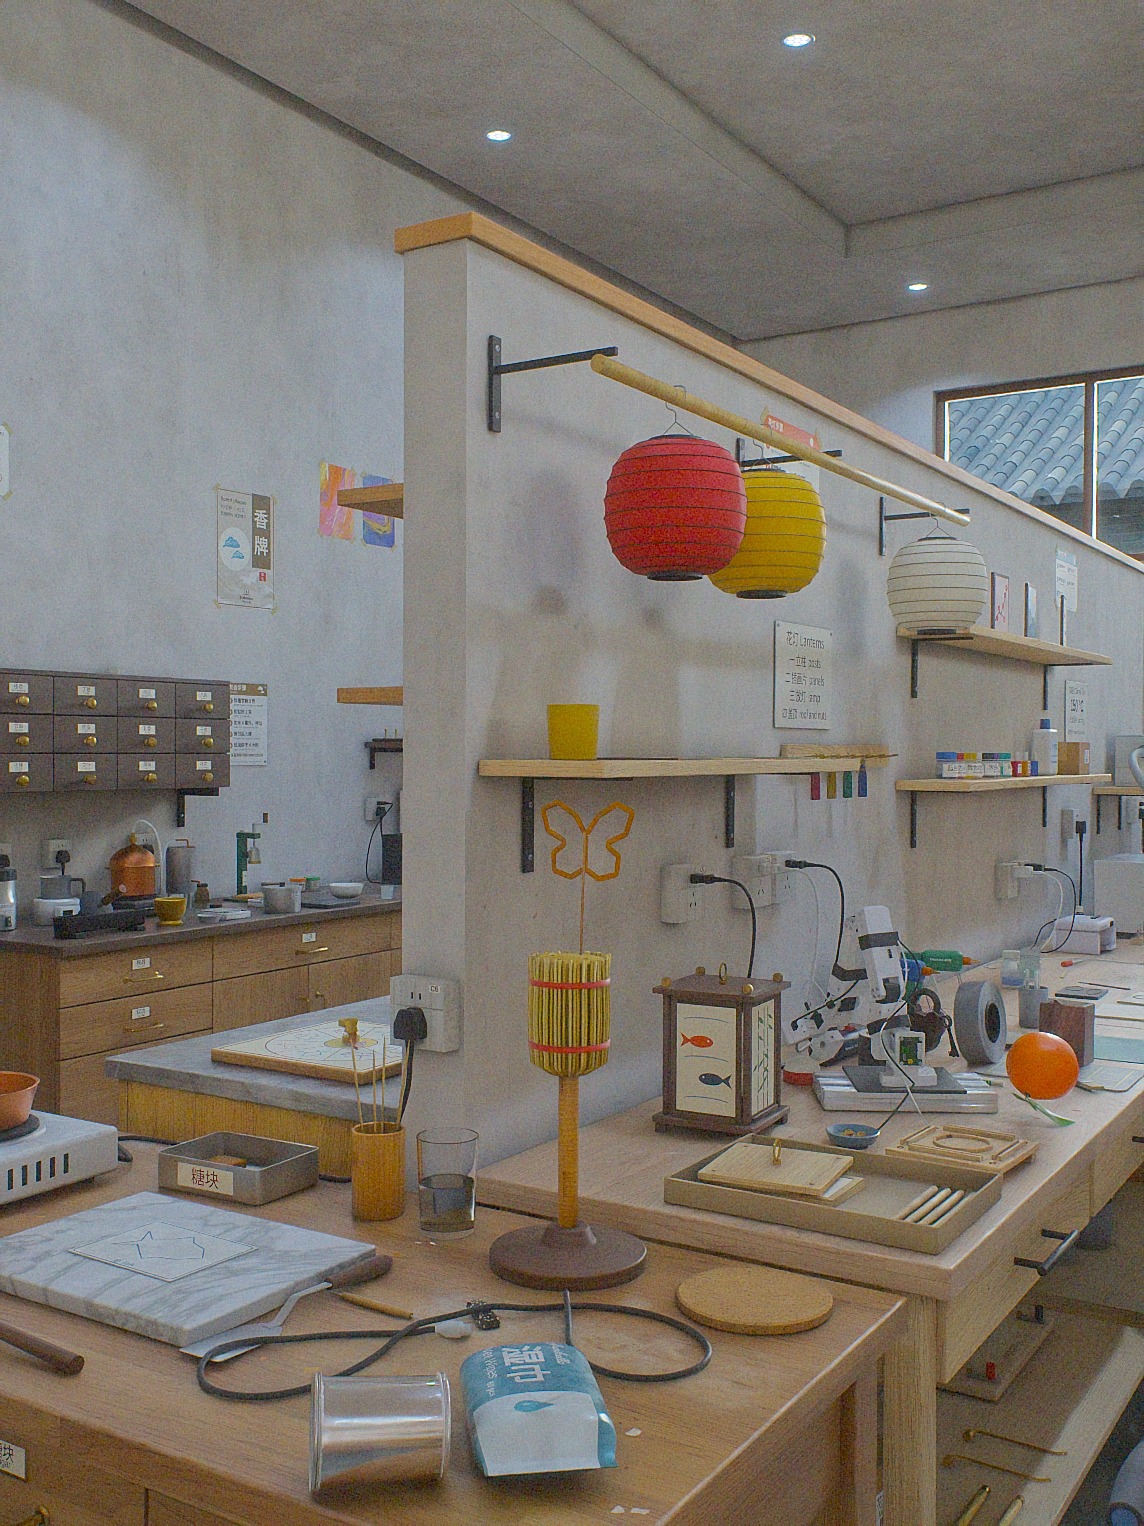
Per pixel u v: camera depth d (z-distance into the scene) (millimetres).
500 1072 1916
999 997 2553
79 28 4700
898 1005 2254
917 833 3279
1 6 4460
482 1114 1883
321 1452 1069
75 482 4698
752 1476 1188
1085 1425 2409
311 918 4762
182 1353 1350
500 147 5806
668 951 2301
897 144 6133
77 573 4708
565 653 2038
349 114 5515
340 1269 1534
